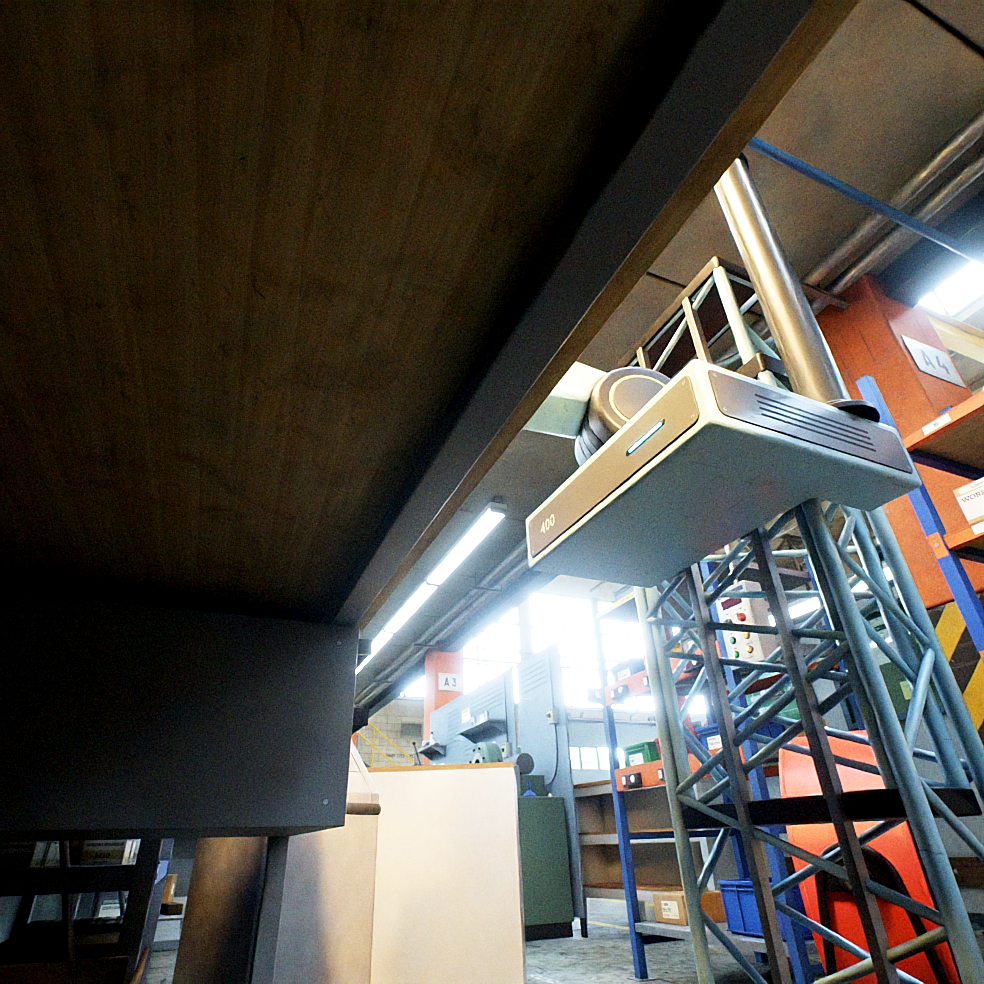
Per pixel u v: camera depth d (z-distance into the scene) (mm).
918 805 513
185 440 573
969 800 562
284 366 490
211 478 632
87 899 3408
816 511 658
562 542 743
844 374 2759
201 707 808
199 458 600
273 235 384
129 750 754
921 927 1115
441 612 6691
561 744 4316
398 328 457
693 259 2710
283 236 385
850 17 1908
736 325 832
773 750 664
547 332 418
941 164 2204
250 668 856
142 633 823
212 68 301
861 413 674
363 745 16088
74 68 299
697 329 907
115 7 277
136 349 468
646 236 392
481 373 465
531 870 3810
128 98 312
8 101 311
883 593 642
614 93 316
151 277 410
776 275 778
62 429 552
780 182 2395
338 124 326
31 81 303
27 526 711
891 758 539
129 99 312
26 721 728
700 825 731
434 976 1898
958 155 2176
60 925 1678
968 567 2149
